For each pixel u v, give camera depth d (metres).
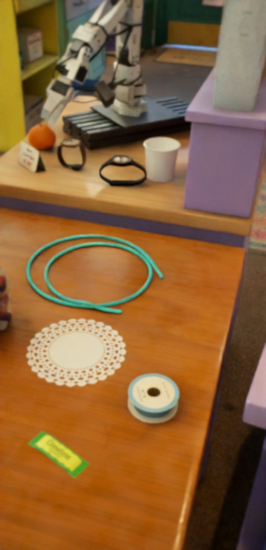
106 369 0.699
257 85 0.852
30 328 0.760
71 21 3.322
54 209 1.062
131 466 0.583
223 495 1.393
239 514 1.354
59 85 1.089
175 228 1.011
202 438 0.616
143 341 0.745
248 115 0.861
